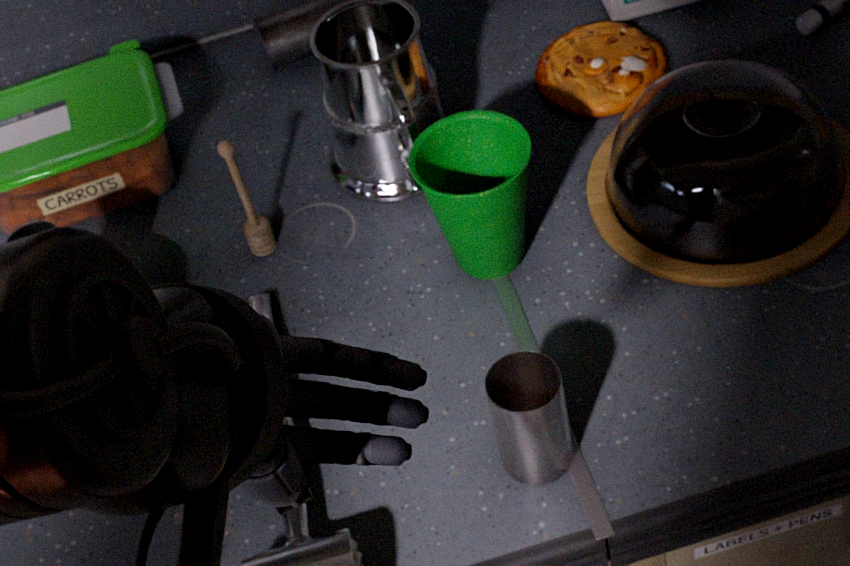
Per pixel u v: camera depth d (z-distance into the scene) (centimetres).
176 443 38.0
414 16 105.4
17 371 31.8
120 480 33.9
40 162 110.2
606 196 106.0
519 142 98.7
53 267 33.5
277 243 110.1
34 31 124.6
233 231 111.9
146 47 128.4
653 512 88.2
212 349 38.7
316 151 116.5
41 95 115.9
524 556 87.8
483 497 91.2
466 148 101.8
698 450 90.7
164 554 92.7
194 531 41.7
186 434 38.1
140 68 116.0
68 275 34.0
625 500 89.2
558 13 122.8
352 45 110.8
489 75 119.0
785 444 89.8
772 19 117.2
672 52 116.7
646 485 89.6
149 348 34.2
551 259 103.9
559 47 117.0
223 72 125.8
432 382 98.3
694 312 98.2
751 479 88.5
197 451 38.8
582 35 117.4
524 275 103.3
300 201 112.8
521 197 98.1
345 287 105.7
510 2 125.0
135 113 112.1
